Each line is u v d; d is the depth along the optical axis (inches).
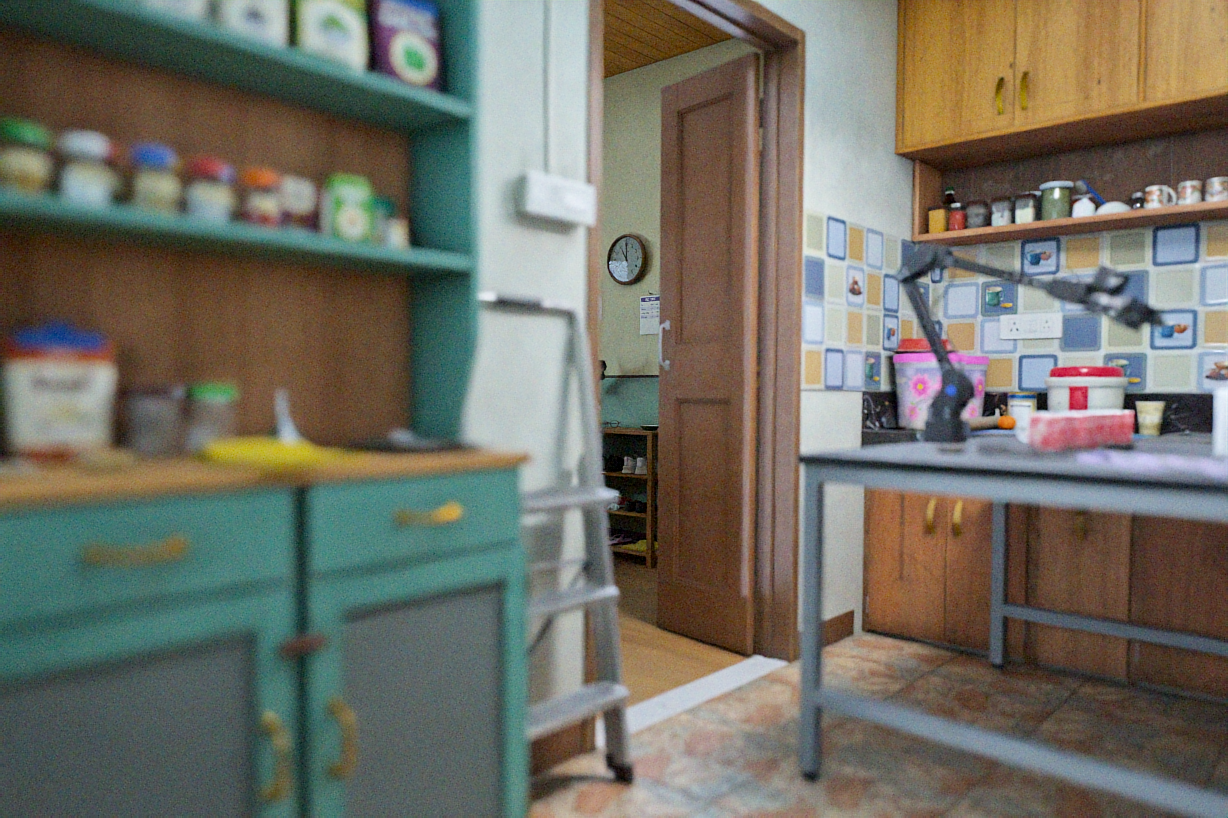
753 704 100.19
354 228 58.58
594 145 84.39
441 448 56.96
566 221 81.76
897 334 136.97
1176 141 124.25
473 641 58.13
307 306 62.32
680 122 126.70
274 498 47.16
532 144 78.83
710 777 81.21
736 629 119.24
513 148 77.16
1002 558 112.61
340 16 57.45
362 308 65.63
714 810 74.83
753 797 77.29
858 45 125.19
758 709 98.63
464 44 63.79
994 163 140.90
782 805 75.83
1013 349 139.40
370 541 51.68
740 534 118.38
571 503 75.00
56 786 40.04
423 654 55.14
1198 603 102.32
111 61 52.46
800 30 112.47
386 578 52.58
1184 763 84.96
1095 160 131.13
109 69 52.39
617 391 195.80
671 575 129.46
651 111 187.74
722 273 120.88
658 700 100.92
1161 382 126.06
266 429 60.29
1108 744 89.44
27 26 48.13
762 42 111.62
